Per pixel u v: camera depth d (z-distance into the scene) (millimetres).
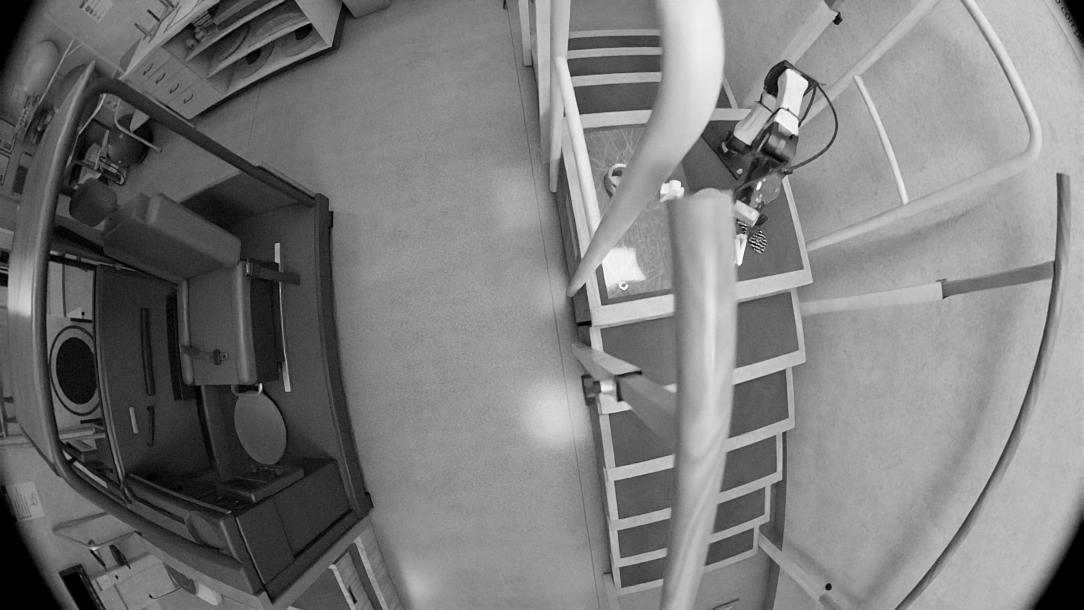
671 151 217
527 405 1582
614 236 442
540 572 1467
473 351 1613
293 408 1379
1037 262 253
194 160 1776
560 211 1584
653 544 1299
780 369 1097
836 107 892
